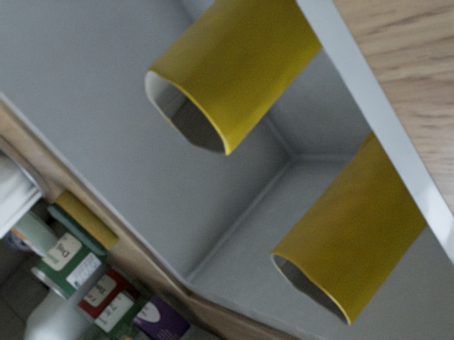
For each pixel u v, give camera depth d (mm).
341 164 773
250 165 837
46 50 674
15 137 758
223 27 304
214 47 300
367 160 445
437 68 189
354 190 427
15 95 670
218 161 812
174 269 820
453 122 203
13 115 700
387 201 412
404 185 414
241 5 308
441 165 226
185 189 799
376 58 203
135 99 736
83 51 693
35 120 687
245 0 309
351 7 192
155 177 774
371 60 206
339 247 405
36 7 658
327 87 681
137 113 742
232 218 845
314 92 706
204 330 994
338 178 455
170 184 786
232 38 302
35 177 855
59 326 1153
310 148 817
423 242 579
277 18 309
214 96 300
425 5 172
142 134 751
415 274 558
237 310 750
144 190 771
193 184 802
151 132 756
